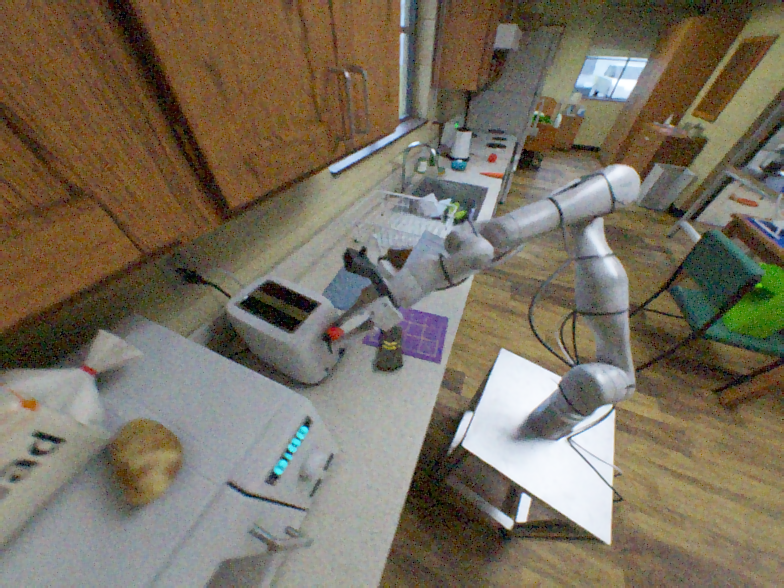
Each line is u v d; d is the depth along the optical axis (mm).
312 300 594
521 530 905
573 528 647
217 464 276
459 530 1064
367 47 466
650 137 3567
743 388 1394
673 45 3407
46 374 257
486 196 1513
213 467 274
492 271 2347
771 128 2502
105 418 306
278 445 294
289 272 877
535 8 2472
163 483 235
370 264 410
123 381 340
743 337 1286
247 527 279
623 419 1412
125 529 236
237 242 677
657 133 3418
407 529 1063
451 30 1443
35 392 236
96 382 338
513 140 2387
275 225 782
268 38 294
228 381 346
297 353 529
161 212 241
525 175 4254
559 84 5023
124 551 225
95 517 241
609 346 537
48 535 230
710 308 1434
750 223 1632
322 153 427
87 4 177
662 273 2401
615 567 992
